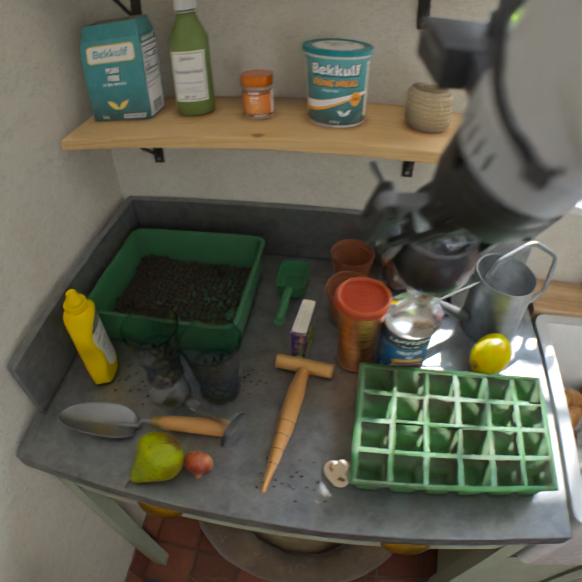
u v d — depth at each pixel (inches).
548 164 5.99
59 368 30.01
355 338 28.01
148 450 23.39
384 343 28.91
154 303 35.53
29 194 26.68
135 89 27.22
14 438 26.56
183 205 38.46
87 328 26.90
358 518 23.00
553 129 5.35
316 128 26.21
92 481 24.67
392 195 10.53
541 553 25.68
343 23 26.34
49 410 28.45
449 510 22.83
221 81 30.84
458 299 35.68
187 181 37.60
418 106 24.73
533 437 24.38
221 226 39.36
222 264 38.78
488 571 32.61
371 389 29.55
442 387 28.56
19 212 25.94
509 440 24.82
